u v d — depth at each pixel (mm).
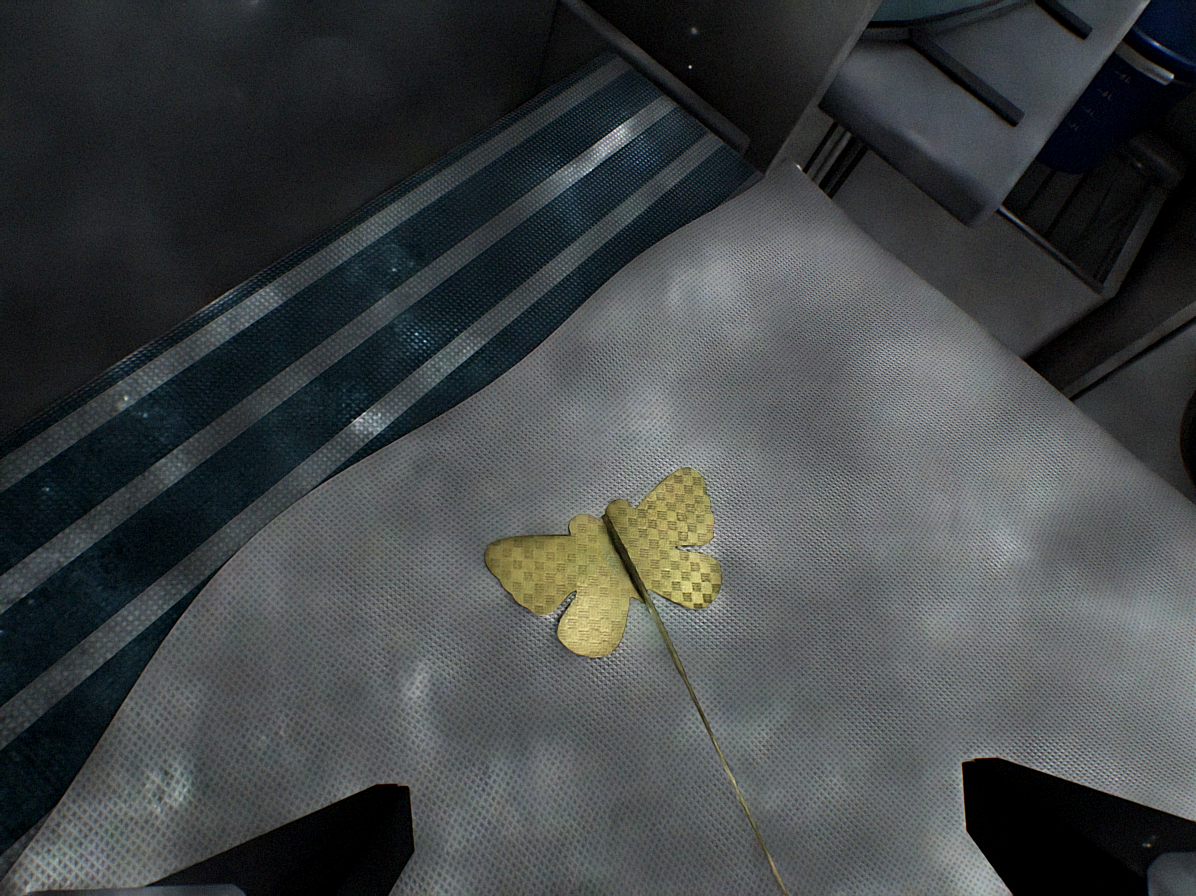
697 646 204
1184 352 1152
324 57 240
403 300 226
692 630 205
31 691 162
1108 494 265
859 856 192
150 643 172
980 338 279
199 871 96
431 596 191
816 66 291
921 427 257
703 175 281
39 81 175
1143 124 1317
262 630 177
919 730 211
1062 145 1366
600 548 207
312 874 99
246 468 193
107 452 186
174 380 198
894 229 1466
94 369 253
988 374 271
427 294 229
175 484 187
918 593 229
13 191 188
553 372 227
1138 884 79
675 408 234
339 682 177
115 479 184
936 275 1472
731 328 252
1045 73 374
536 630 195
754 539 221
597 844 178
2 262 199
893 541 235
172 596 177
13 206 191
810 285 270
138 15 183
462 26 285
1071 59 387
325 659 178
